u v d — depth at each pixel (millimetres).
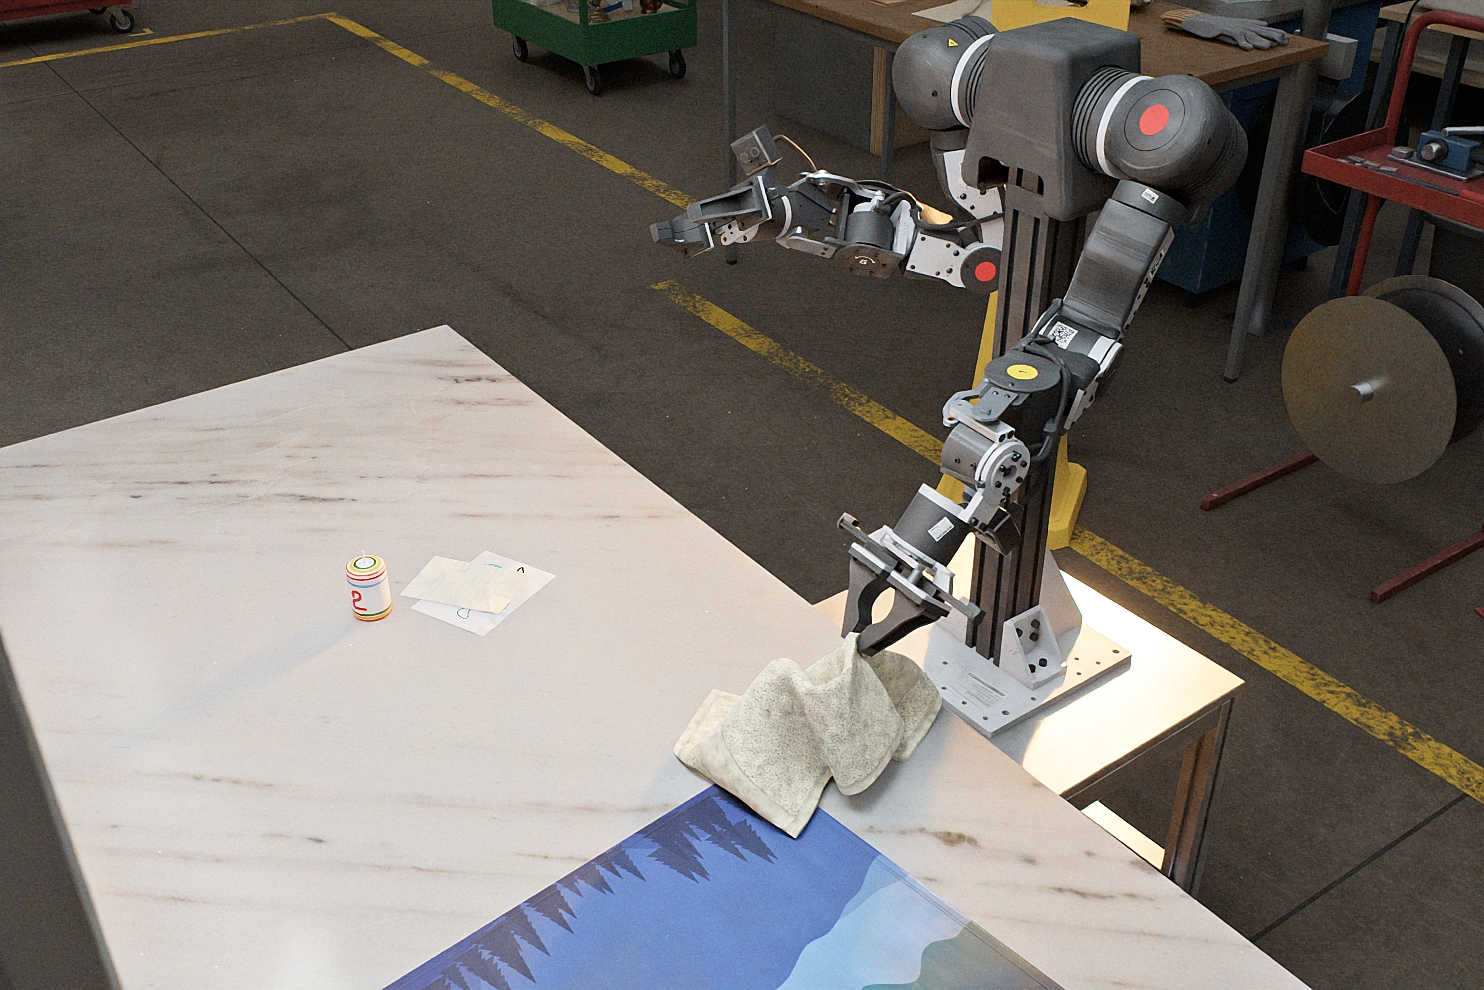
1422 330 2632
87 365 3637
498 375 1954
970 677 1787
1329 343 2804
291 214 4519
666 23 5553
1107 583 2791
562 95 5571
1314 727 2432
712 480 3132
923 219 1642
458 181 4759
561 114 5366
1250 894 2122
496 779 1285
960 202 1626
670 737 1330
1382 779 2324
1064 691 1763
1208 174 1342
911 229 1655
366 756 1313
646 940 1128
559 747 1320
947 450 1240
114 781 1288
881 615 1915
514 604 1508
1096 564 2846
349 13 6715
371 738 1333
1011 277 1577
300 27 6504
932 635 1861
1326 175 2647
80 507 1680
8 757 197
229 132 5225
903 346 3680
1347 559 2852
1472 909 2093
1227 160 1343
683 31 5611
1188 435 3277
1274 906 2102
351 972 1106
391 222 4452
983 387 1292
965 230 1700
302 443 1802
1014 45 1420
